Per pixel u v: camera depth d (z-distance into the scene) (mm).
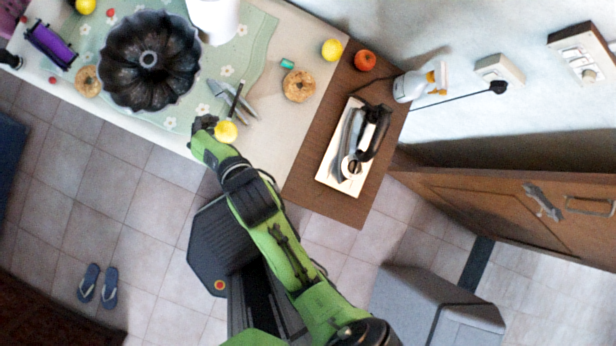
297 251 569
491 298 2067
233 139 714
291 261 561
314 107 824
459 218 1794
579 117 649
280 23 787
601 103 546
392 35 766
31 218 1257
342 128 839
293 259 561
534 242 1335
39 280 1270
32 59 609
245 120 759
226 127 688
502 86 652
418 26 678
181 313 1494
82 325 1265
